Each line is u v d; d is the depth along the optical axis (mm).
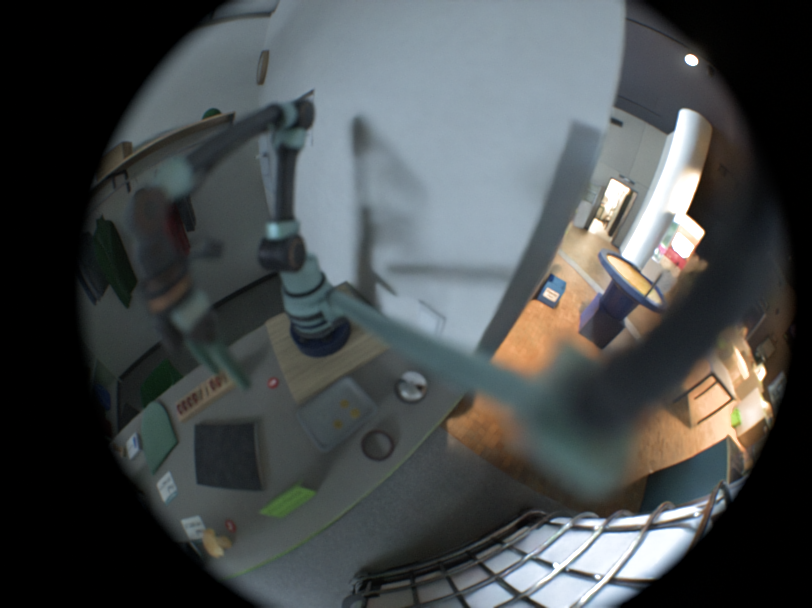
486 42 134
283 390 401
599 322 1791
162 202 57
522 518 655
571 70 108
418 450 1047
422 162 306
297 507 211
